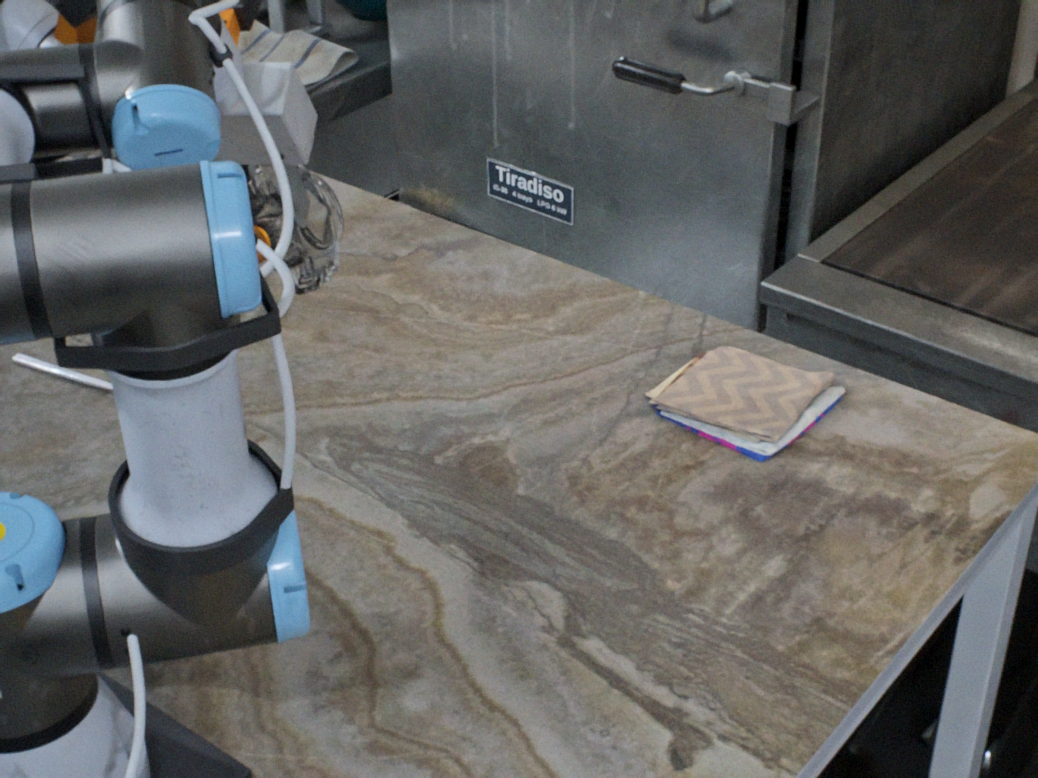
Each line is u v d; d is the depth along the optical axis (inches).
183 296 28.63
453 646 44.12
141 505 33.08
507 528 48.50
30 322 28.29
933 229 63.12
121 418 31.62
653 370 55.85
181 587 33.64
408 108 74.55
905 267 60.56
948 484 50.08
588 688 42.68
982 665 55.95
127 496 33.68
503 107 70.51
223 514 33.08
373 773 40.22
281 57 77.80
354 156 114.47
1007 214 64.13
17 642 33.69
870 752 73.32
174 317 28.94
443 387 55.11
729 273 66.37
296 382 55.49
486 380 55.45
